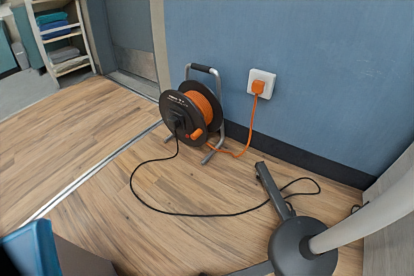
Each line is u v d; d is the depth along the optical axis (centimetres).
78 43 127.3
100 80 112.3
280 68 47.1
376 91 36.0
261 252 35.8
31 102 74.9
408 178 10.9
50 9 101.1
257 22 42.9
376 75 34.2
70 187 39.5
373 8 27.1
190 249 34.7
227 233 39.8
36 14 89.3
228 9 44.5
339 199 50.2
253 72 48.9
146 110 84.5
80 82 107.3
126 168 52.6
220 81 55.4
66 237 26.7
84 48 122.1
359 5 28.4
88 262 18.1
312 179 57.1
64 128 62.1
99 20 97.5
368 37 31.0
